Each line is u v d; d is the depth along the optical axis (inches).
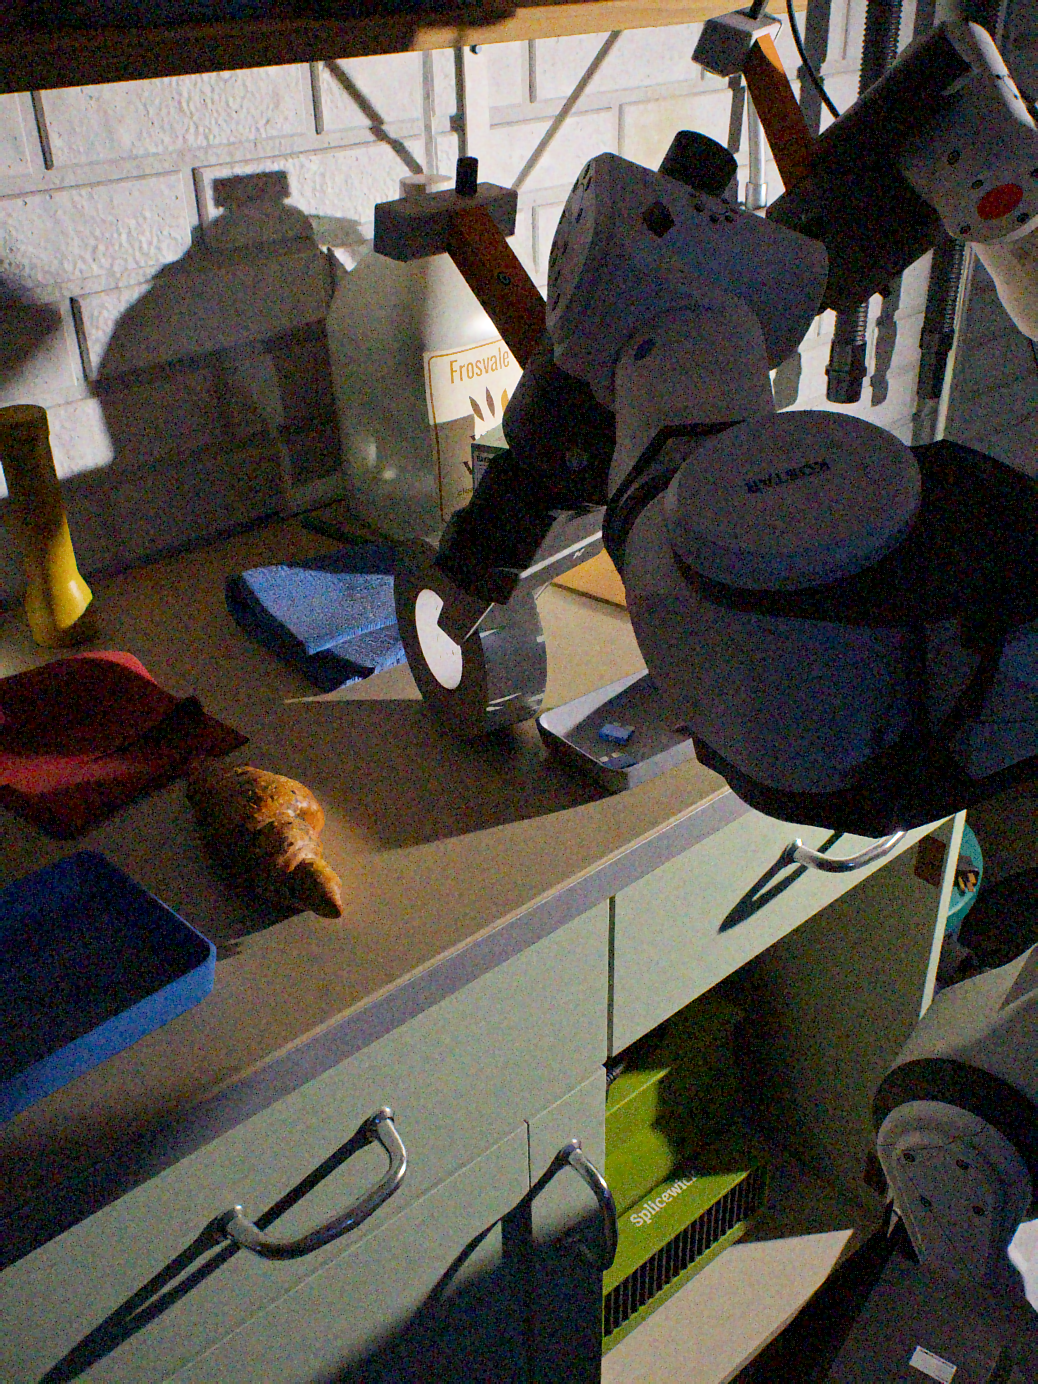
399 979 26.55
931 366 65.63
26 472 36.07
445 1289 34.30
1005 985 38.58
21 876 29.59
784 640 15.82
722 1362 51.66
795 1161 59.75
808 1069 56.80
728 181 25.38
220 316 42.10
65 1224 22.92
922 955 49.23
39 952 27.19
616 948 32.99
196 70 28.28
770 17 32.96
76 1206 22.93
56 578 37.77
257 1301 28.73
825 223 24.76
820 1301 58.68
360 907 28.45
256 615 38.85
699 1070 52.29
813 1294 54.35
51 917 28.12
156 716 34.14
